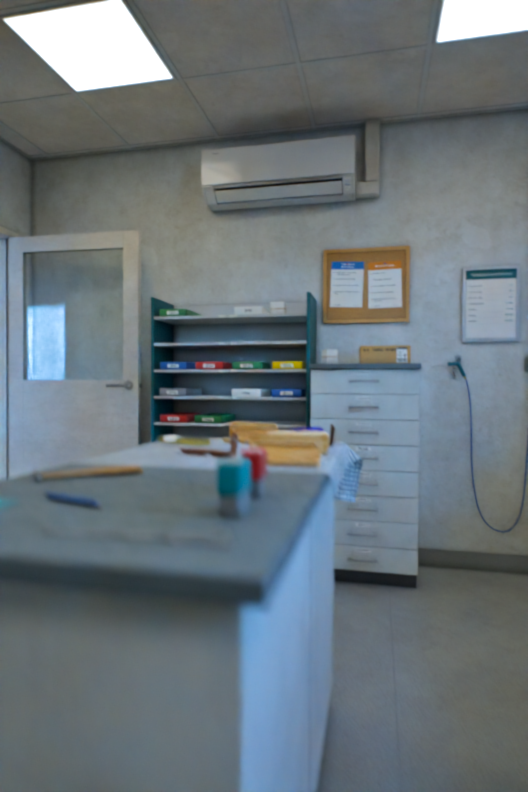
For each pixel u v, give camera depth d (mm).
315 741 1191
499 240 2862
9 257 3281
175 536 615
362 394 2616
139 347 3144
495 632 2167
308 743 1065
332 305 3058
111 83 2603
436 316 2941
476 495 2907
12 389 3291
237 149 2983
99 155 3396
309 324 2791
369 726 1565
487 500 2895
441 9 2078
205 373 3235
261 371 2853
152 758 540
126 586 522
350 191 2915
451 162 2912
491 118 2862
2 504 780
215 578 501
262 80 2579
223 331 3205
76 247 3193
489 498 2892
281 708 754
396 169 2979
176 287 3289
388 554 2598
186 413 3238
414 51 2350
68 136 3172
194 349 3249
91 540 609
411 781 1348
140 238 3146
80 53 2369
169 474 1060
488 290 2868
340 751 1458
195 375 3250
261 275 3165
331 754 1446
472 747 1476
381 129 2994
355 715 1617
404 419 2571
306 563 1012
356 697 1711
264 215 3155
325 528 1385
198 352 3243
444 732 1540
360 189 2967
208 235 3237
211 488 918
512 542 2869
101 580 528
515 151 2838
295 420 3112
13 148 3328
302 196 3021
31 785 573
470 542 2918
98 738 554
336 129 3052
